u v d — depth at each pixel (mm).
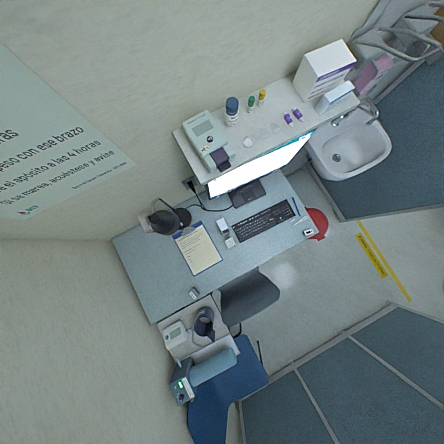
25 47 199
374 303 1623
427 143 854
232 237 958
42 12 183
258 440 1119
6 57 198
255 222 955
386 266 1665
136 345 771
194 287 916
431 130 819
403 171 1007
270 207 966
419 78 772
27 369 416
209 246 948
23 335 440
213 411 976
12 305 450
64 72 235
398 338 1277
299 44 383
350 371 1230
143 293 921
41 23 189
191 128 387
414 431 835
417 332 1250
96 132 337
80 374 514
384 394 1019
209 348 918
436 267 1664
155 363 824
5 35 185
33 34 193
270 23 310
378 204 1254
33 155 317
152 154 480
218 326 945
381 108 953
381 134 931
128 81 284
